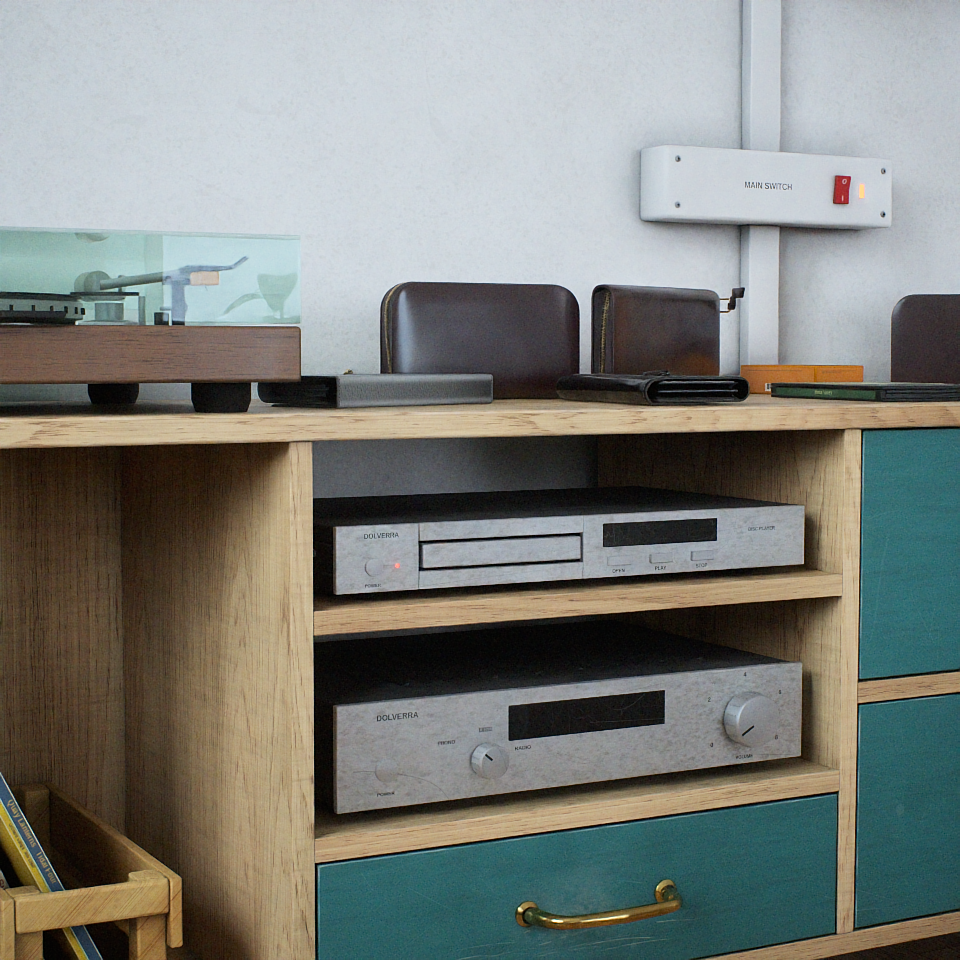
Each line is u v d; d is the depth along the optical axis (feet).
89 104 5.559
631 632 5.823
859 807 5.301
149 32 5.633
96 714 5.566
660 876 4.992
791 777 5.181
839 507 5.229
